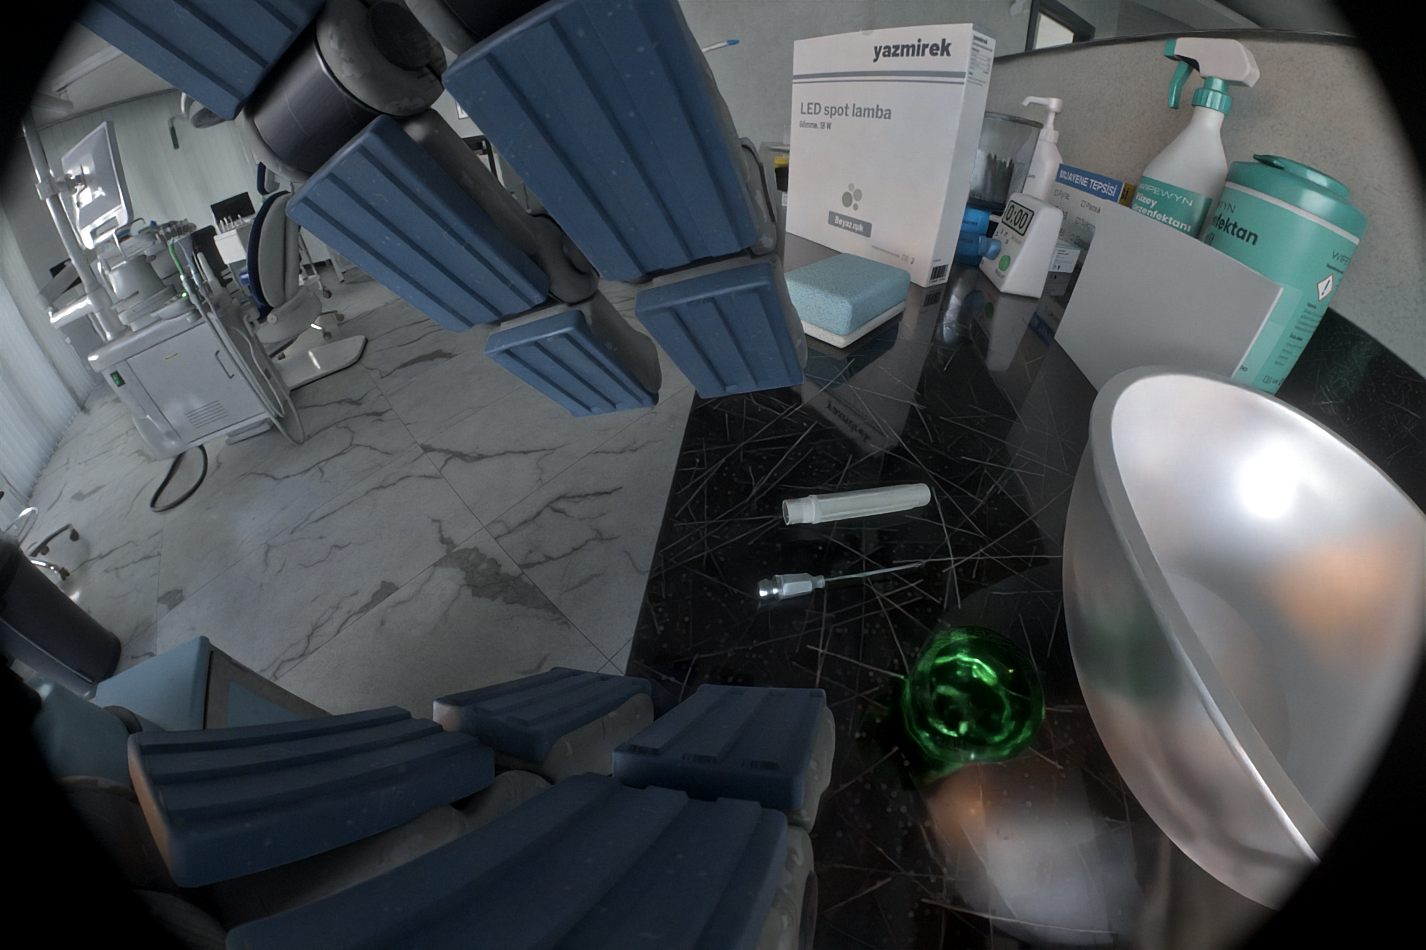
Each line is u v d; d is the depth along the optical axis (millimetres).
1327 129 131
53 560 828
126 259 853
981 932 54
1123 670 58
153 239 1336
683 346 61
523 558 1124
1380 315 121
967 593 125
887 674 108
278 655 817
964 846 70
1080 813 69
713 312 53
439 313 52
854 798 83
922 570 134
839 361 240
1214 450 110
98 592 800
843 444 185
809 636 119
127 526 1068
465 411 1677
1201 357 134
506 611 995
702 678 110
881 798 82
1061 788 75
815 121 366
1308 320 151
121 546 984
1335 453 75
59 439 1512
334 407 1738
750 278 50
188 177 2902
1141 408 110
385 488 1327
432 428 1592
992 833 71
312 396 1827
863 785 85
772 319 56
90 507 1114
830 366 236
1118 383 99
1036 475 165
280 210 1519
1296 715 61
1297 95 148
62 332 1783
